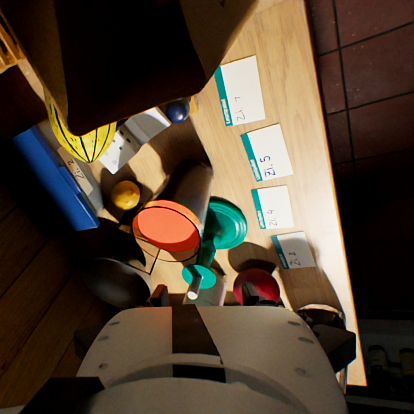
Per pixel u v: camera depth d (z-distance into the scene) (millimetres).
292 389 96
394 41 971
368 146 1178
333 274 531
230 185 493
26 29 211
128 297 723
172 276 681
